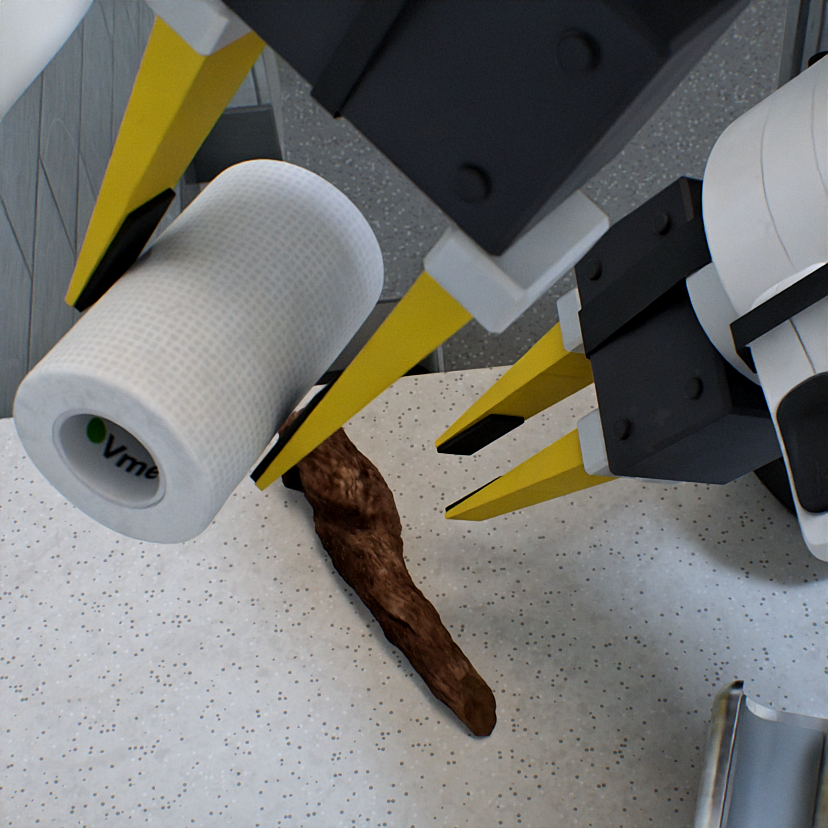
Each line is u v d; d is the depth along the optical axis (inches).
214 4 11.83
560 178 10.80
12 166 41.13
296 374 14.28
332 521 25.81
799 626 25.13
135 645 25.69
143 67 12.68
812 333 16.80
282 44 11.37
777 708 24.47
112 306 13.80
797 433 17.07
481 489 22.94
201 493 13.51
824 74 16.90
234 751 24.67
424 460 27.11
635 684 24.81
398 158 11.34
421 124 11.11
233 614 25.86
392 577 25.15
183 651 25.58
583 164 10.94
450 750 24.45
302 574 26.15
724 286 17.56
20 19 24.92
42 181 44.25
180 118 12.92
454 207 11.31
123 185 13.51
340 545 25.57
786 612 25.27
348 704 24.94
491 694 24.64
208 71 12.56
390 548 25.49
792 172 16.78
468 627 25.48
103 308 13.84
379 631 25.55
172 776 24.52
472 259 11.74
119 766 24.66
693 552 25.91
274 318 14.07
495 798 24.02
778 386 17.23
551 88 10.47
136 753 24.75
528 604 25.62
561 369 21.91
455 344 69.61
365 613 25.72
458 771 24.28
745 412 18.69
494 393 22.81
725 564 25.76
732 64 76.91
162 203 14.06
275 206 14.63
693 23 10.20
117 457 14.31
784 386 17.17
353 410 13.44
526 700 24.79
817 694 24.54
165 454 13.40
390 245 72.62
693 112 75.52
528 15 10.30
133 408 13.21
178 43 12.35
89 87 52.22
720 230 17.53
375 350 12.94
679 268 18.89
